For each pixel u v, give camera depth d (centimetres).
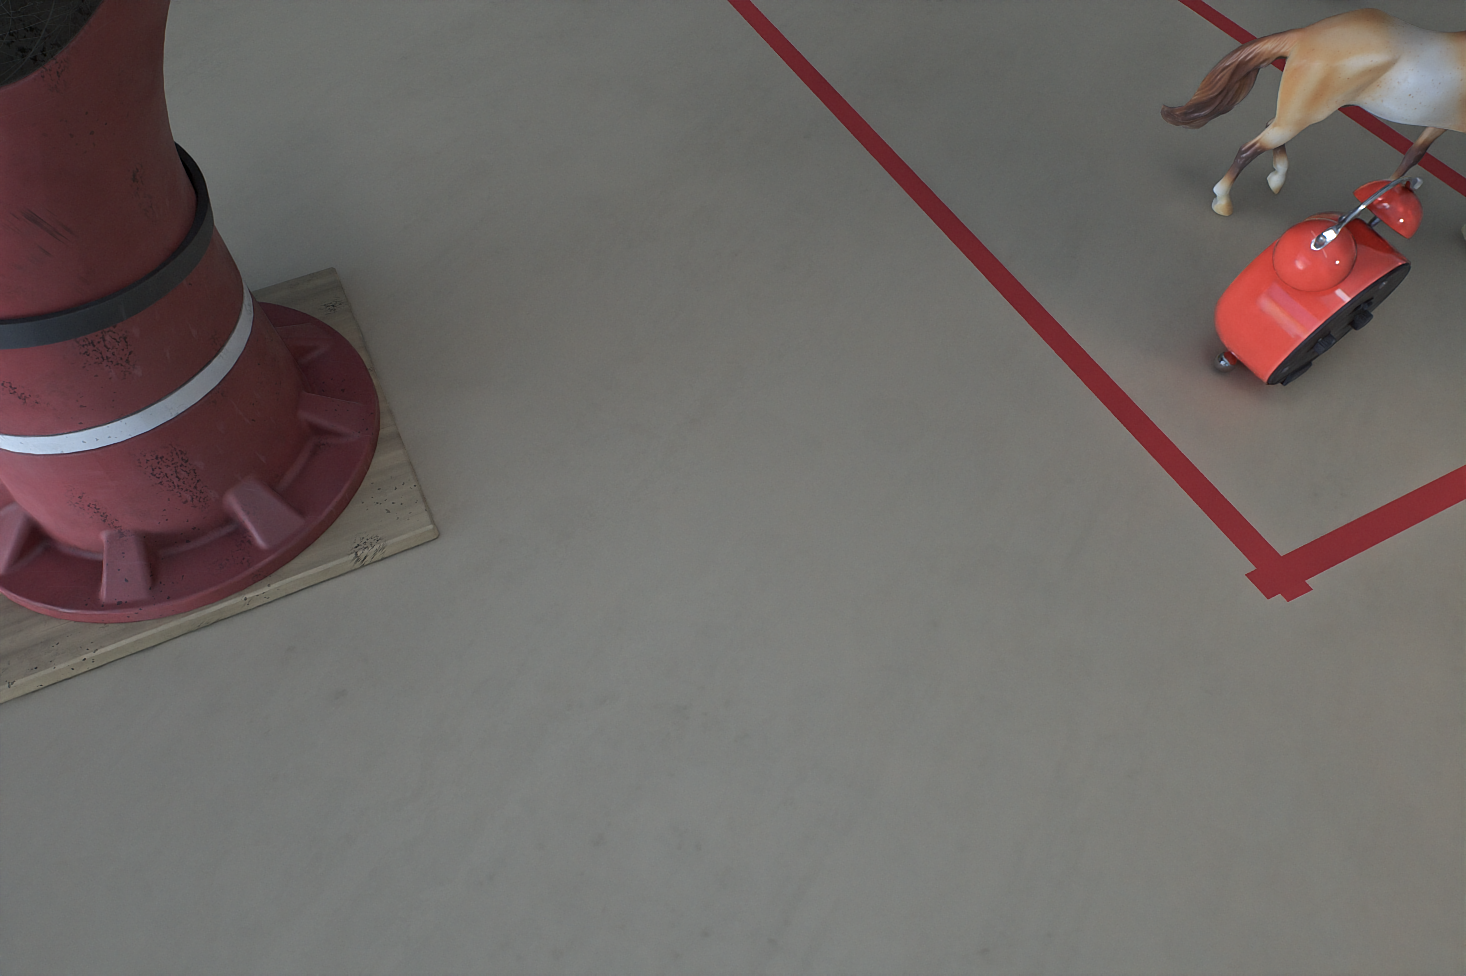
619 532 53.4
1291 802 44.7
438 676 48.7
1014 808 44.7
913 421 57.6
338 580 51.9
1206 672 48.4
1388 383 58.9
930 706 47.5
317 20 83.0
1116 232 66.8
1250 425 57.2
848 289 63.9
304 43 81.0
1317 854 43.4
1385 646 49.1
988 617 50.2
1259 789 45.1
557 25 82.2
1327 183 69.5
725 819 44.5
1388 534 52.8
